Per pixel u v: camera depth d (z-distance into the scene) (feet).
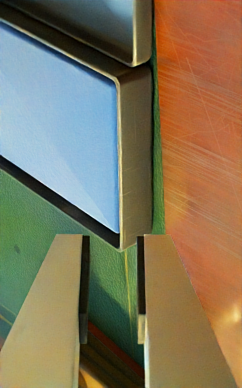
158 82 1.153
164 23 1.105
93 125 1.198
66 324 0.801
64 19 1.219
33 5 1.256
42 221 1.483
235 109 1.070
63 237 0.911
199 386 0.737
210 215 1.173
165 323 0.803
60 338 0.785
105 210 1.248
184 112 1.137
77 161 1.255
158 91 1.158
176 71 1.121
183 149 1.164
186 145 1.157
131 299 1.375
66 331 0.793
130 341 1.420
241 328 1.209
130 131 1.160
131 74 1.129
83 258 0.889
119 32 1.152
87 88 1.178
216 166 1.130
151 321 0.805
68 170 1.279
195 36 1.074
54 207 1.328
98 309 1.455
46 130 1.283
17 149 1.359
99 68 1.135
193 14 1.063
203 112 1.112
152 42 1.132
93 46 1.167
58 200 1.334
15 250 1.584
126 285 1.371
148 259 0.882
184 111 1.137
